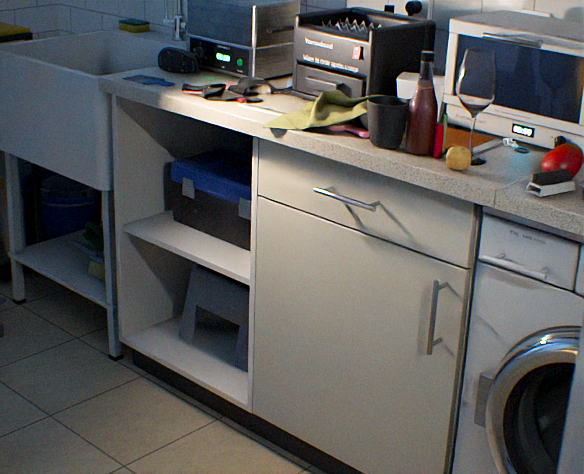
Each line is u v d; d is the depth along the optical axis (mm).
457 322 2065
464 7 2548
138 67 3303
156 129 2819
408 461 2262
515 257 1931
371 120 2075
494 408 2003
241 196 2628
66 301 3427
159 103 2486
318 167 2229
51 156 2966
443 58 2633
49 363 3021
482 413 2050
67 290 3509
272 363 2505
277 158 2311
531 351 1909
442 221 2028
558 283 1878
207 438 2675
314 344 2381
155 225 2825
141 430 2699
